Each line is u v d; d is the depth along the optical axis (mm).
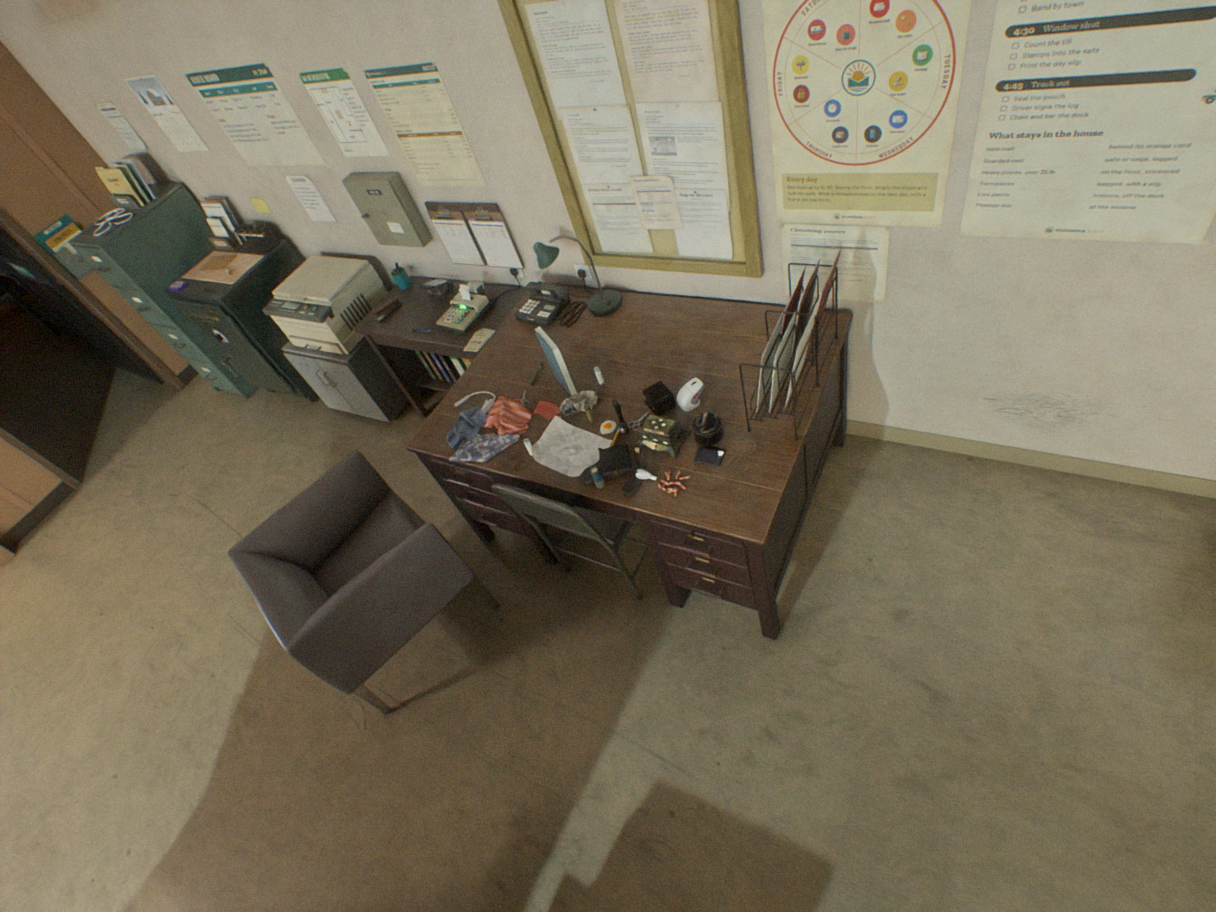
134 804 2936
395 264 3677
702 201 2523
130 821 2888
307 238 4030
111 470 4685
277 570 2676
